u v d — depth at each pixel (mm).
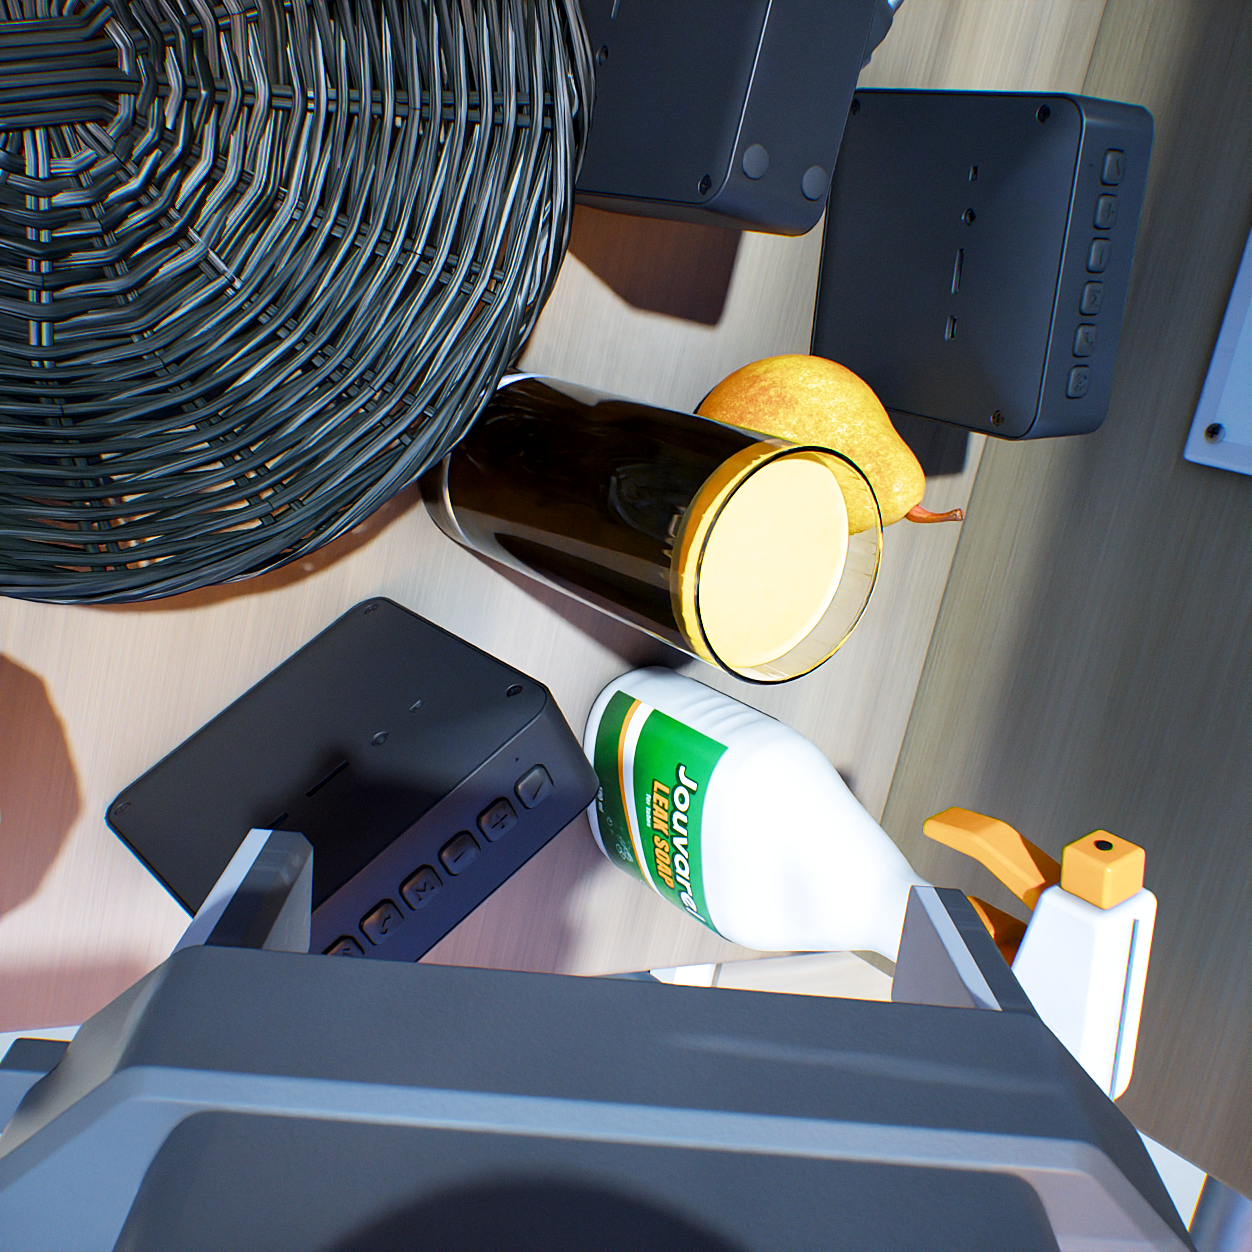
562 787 433
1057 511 636
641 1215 135
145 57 414
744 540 409
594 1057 152
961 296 526
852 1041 159
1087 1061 425
